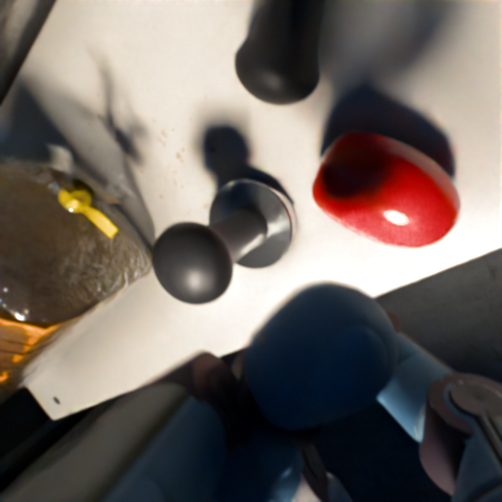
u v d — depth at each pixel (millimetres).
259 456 63
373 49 168
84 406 416
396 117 175
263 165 212
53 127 271
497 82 154
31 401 1776
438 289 1068
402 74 167
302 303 53
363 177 149
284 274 235
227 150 218
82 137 263
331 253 215
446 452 68
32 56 254
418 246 160
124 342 336
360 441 1417
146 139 240
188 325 291
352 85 177
